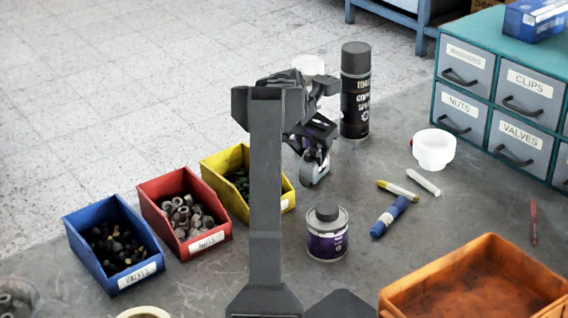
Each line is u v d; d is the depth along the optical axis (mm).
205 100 3439
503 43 1356
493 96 1379
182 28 4220
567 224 1250
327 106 3343
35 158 3048
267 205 877
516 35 1367
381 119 1586
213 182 1320
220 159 1367
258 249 880
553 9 1337
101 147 3104
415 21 3725
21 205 2760
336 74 3626
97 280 1155
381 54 3810
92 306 1121
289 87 871
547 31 1359
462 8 3857
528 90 1300
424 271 1080
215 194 1241
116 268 1158
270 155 874
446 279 1129
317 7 4429
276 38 4043
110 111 3380
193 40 4062
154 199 1311
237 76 3648
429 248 1209
